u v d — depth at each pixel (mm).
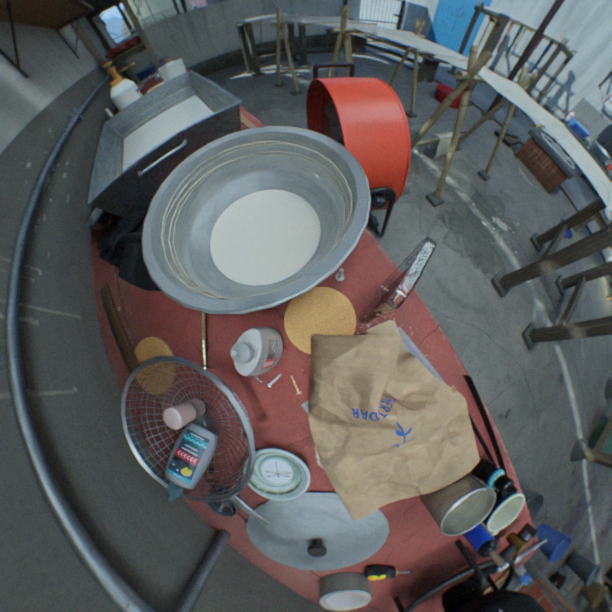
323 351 260
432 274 1104
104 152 288
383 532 209
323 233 296
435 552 188
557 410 880
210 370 280
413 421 213
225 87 1684
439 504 174
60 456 90
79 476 97
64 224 247
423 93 1643
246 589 123
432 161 1313
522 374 965
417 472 228
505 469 214
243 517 225
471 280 1098
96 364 243
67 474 84
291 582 172
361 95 466
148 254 195
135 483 168
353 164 220
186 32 1011
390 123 503
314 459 252
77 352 210
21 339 107
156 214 213
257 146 259
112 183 223
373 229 1161
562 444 798
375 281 310
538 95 1362
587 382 904
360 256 318
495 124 1587
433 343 289
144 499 159
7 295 90
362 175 215
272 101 1517
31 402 90
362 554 195
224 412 266
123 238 301
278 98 1531
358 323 296
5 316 83
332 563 188
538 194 1315
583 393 885
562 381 931
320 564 187
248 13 1108
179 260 242
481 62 338
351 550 195
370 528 212
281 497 219
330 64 508
